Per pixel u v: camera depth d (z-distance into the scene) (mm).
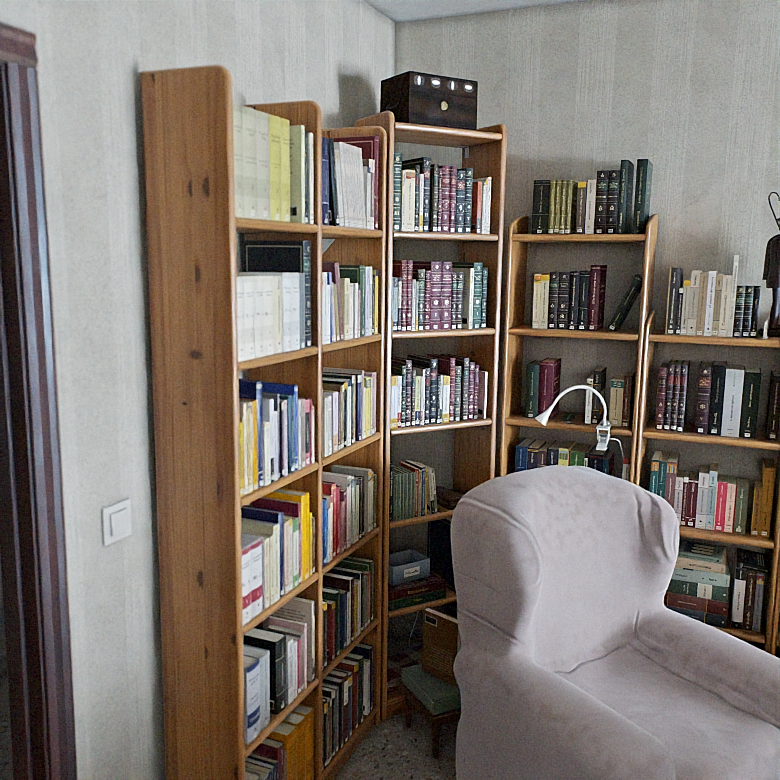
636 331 2843
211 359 1890
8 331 1633
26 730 1772
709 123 2793
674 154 2851
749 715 2169
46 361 1672
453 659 2747
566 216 2823
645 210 2746
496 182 2842
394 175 2626
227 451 1912
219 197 1816
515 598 2148
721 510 2763
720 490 2755
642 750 1822
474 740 2283
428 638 2820
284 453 2140
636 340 2749
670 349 2952
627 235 2707
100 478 1860
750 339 2609
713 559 2797
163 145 1855
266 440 2047
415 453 3425
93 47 1744
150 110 1854
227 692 2020
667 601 2854
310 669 2392
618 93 2894
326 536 2414
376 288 2607
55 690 1764
